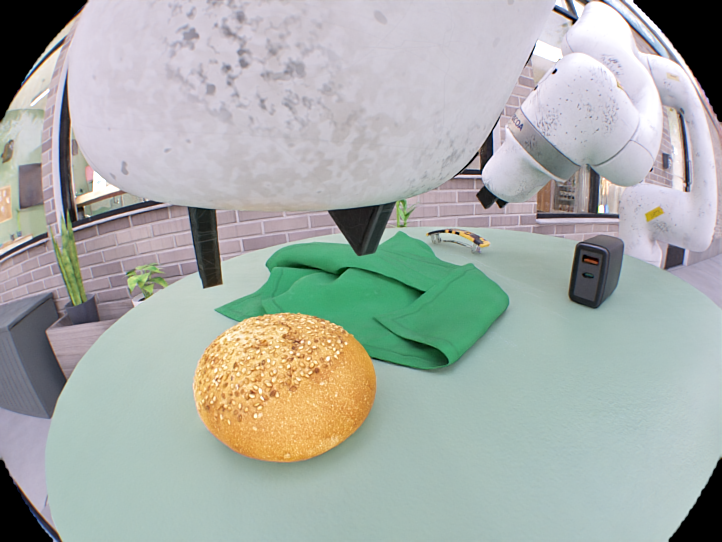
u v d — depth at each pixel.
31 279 1.018
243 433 0.084
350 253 0.227
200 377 0.098
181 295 0.263
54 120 0.800
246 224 1.256
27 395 0.784
